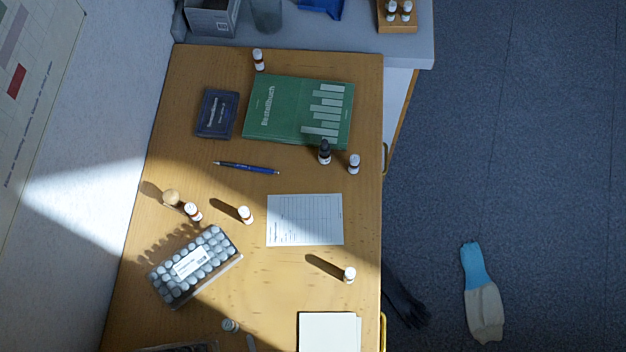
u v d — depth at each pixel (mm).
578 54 2156
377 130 951
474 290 1709
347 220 873
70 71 657
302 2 1111
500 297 1696
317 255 847
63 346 682
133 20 844
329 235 861
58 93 625
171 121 962
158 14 956
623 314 1687
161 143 941
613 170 1918
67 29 637
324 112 950
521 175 1911
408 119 2020
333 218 874
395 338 1657
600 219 1833
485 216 1840
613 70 2119
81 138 696
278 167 918
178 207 867
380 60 1022
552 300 1708
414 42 1066
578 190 1883
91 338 762
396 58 1051
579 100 2055
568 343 1648
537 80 2099
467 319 1671
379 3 1085
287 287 824
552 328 1668
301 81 981
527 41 2188
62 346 679
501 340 1653
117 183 821
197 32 1066
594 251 1781
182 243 857
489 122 2012
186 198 893
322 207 883
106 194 783
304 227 867
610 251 1781
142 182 907
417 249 1787
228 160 925
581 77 2105
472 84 2092
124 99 828
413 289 1726
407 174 1915
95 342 777
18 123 551
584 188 1886
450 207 1856
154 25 939
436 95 2069
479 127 2003
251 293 820
